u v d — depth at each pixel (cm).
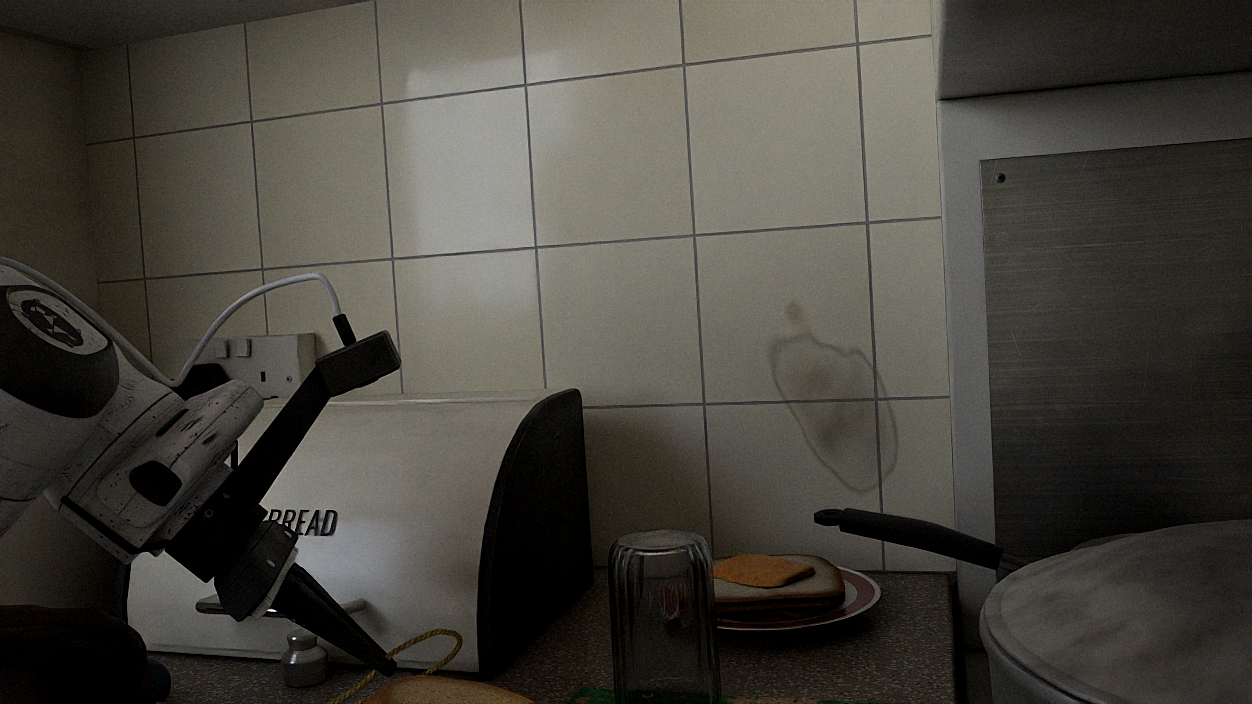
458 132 95.7
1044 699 35.9
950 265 79.5
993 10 52.1
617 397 93.0
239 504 56.3
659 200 90.7
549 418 80.4
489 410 81.1
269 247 102.5
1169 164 74.4
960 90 75.5
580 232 93.0
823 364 87.5
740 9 87.4
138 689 55.8
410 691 61.7
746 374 89.5
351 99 98.7
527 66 93.3
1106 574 41.1
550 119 93.0
